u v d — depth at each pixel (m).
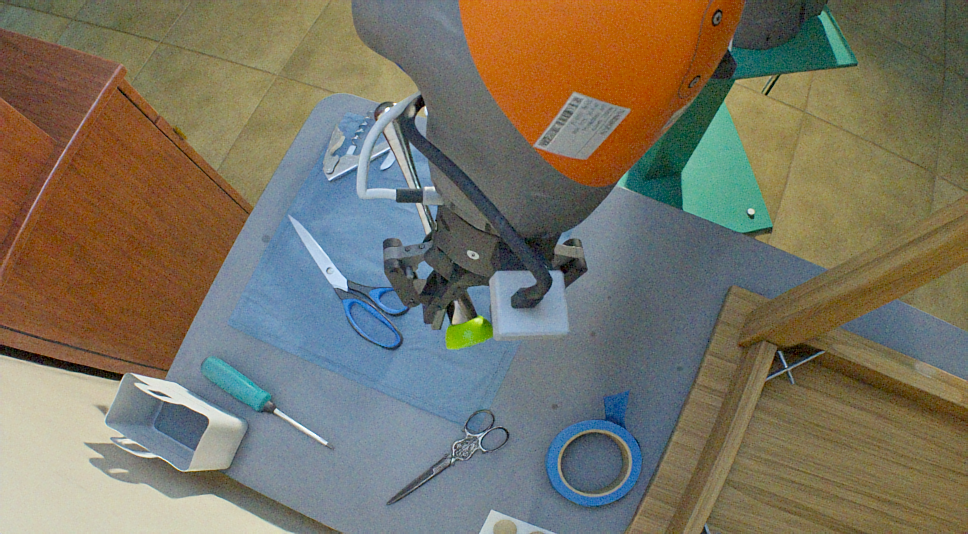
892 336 0.792
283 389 0.812
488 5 0.230
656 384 0.794
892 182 1.630
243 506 0.780
